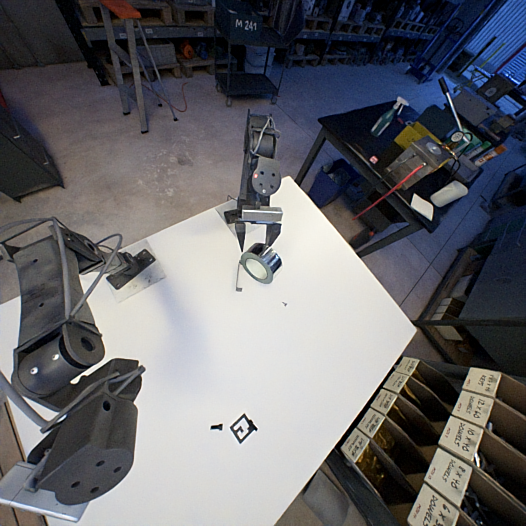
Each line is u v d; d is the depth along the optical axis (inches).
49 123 68.35
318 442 24.04
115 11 46.84
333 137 47.53
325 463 46.05
